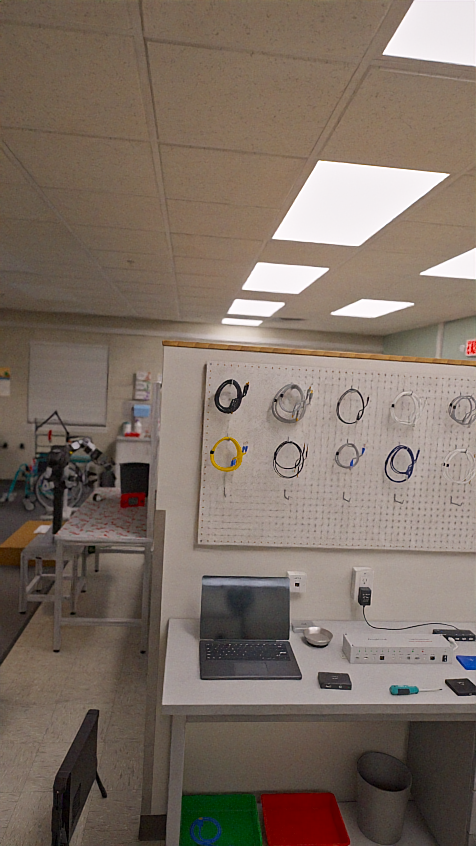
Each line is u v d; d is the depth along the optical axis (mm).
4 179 2437
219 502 1942
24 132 1940
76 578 3871
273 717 1532
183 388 1920
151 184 2389
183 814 1954
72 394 8052
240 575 1997
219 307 6306
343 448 1972
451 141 1814
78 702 2865
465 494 2034
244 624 1829
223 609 1833
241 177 2245
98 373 8065
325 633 1893
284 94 1582
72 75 1547
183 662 1680
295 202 2541
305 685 1592
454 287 4295
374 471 1991
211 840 1846
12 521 6166
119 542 3335
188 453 1940
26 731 2611
